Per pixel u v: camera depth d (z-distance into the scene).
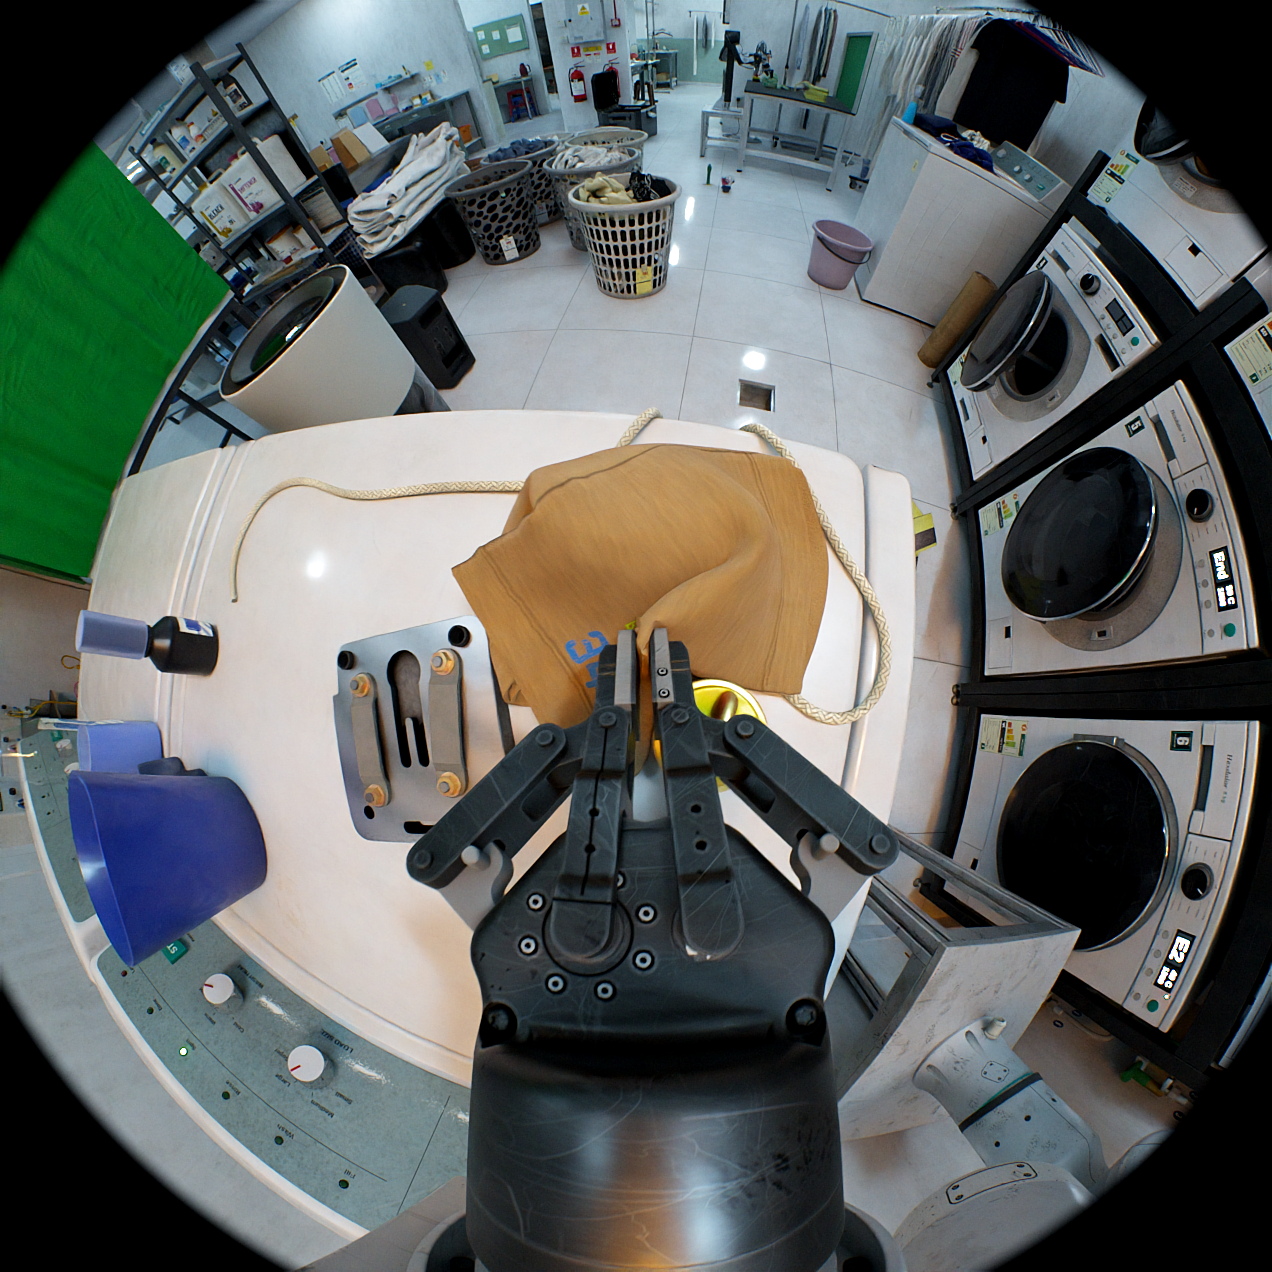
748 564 0.146
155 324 0.297
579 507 0.147
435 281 1.372
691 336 1.322
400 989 0.173
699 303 1.358
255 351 0.276
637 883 0.073
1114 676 0.439
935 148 0.441
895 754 0.187
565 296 1.407
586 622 0.184
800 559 0.201
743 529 0.153
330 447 0.242
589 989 0.055
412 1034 0.168
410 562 0.219
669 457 0.167
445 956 0.178
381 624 0.214
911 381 1.256
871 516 0.212
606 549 0.152
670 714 0.108
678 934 0.063
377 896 0.186
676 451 0.172
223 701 0.214
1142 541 0.316
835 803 0.081
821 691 0.195
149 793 0.108
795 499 0.202
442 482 0.220
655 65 1.668
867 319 1.324
